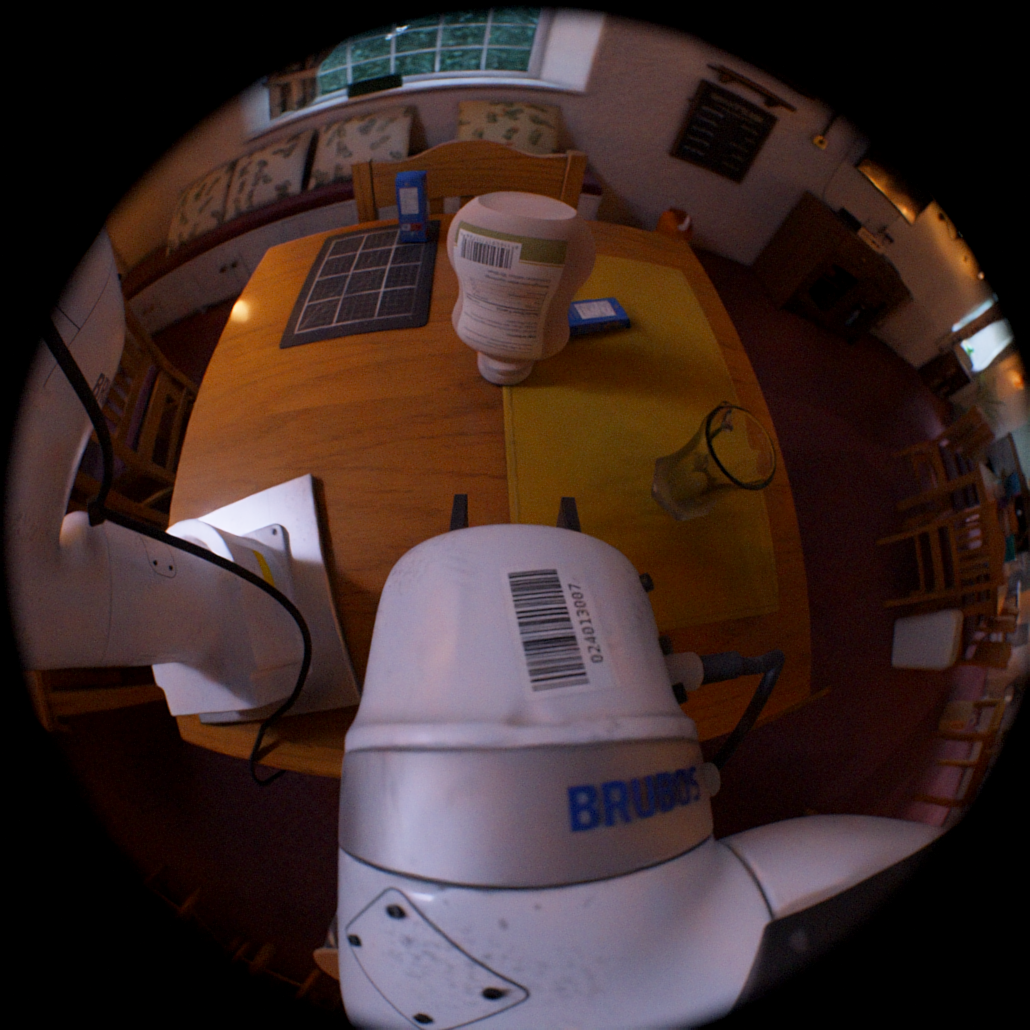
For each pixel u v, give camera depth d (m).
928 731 1.099
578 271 0.190
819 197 0.846
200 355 1.058
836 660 1.102
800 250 1.151
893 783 0.989
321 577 0.261
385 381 0.314
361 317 0.326
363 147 0.706
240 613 0.178
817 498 1.249
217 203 0.629
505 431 0.315
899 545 1.309
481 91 0.624
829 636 1.120
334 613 0.257
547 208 0.160
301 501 0.271
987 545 0.522
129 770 0.582
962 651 0.777
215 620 0.169
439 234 0.373
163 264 0.672
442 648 0.066
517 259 0.178
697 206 1.253
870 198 0.599
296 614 0.177
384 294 0.336
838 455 1.335
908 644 1.041
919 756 1.048
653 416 0.338
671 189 1.174
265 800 0.754
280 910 0.582
